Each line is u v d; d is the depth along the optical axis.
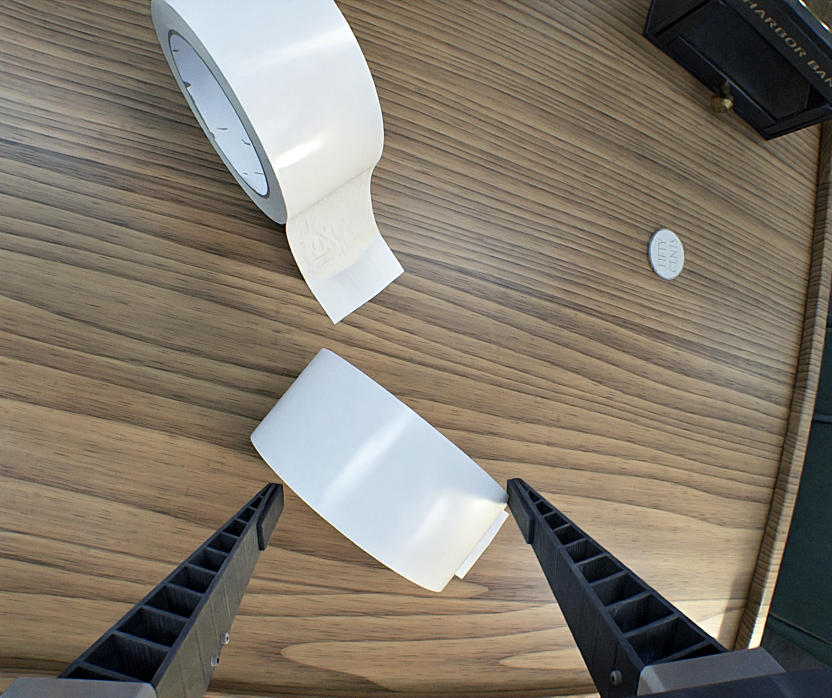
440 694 0.254
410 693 0.249
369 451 0.156
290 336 0.233
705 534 0.319
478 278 0.262
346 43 0.149
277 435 0.168
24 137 0.193
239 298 0.225
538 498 0.165
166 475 0.215
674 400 0.306
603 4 0.289
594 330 0.285
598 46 0.287
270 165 0.156
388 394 0.161
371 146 0.178
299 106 0.149
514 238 0.268
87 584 0.202
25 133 0.193
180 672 0.086
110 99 0.205
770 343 0.338
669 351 0.304
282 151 0.154
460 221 0.258
